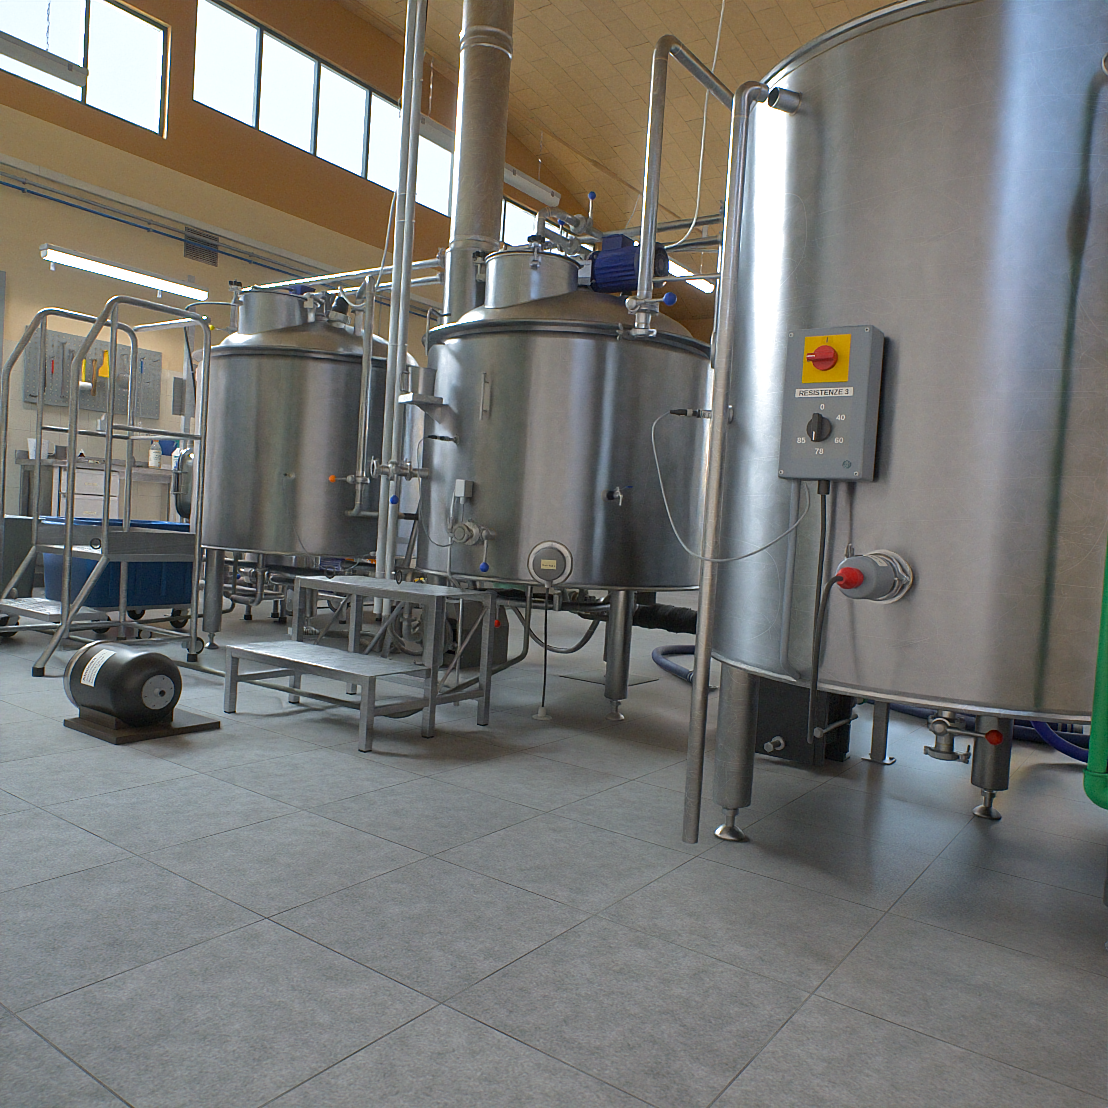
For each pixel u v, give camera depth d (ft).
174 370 23.589
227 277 24.635
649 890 5.747
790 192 5.731
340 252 27.688
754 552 5.420
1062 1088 3.899
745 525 6.034
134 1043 3.798
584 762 8.733
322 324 14.050
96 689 8.604
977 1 4.908
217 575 13.971
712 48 27.384
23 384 20.619
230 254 24.495
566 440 10.214
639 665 15.101
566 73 29.658
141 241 22.623
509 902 5.433
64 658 12.425
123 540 11.891
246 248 25.043
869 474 5.101
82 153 21.316
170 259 23.275
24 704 9.633
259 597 14.386
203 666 12.490
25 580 13.899
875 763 9.428
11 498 20.614
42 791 6.894
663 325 10.851
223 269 24.519
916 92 5.080
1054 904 5.941
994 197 4.883
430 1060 3.811
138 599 15.207
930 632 5.035
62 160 20.966
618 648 10.617
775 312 5.819
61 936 4.670
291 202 26.122
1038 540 4.850
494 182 11.650
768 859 6.432
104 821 6.347
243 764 7.942
